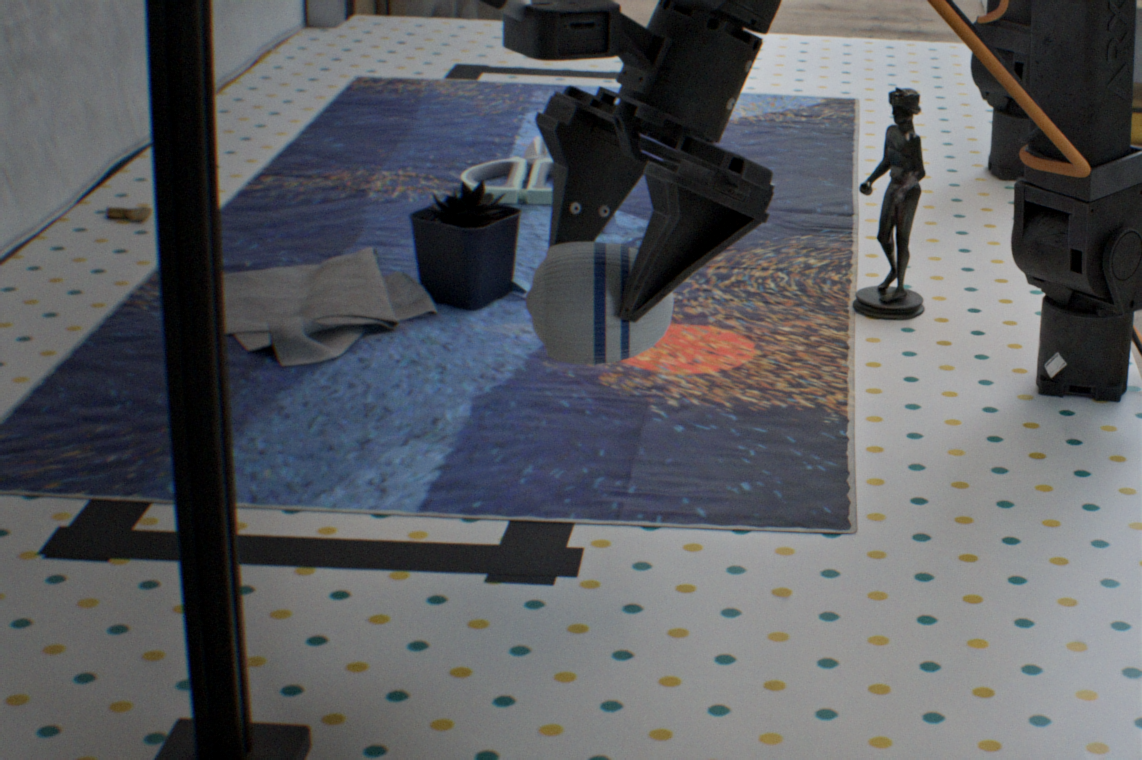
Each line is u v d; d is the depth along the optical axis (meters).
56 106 1.571
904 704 0.968
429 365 1.338
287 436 1.210
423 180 1.749
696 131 1.032
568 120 1.072
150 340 1.343
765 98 2.118
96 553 1.046
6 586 1.003
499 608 1.028
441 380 1.315
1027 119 1.858
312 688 0.938
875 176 1.490
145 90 1.795
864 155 1.928
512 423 1.256
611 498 1.162
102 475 1.136
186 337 0.791
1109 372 1.360
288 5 2.260
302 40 2.252
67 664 0.936
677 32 1.027
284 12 2.250
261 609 1.006
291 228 1.597
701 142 1.026
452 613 1.019
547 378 1.331
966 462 1.251
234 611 0.837
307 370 1.314
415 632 0.997
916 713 0.961
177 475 0.803
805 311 1.493
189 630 0.825
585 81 2.143
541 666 0.976
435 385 1.306
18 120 1.501
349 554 1.071
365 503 1.131
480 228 1.418
